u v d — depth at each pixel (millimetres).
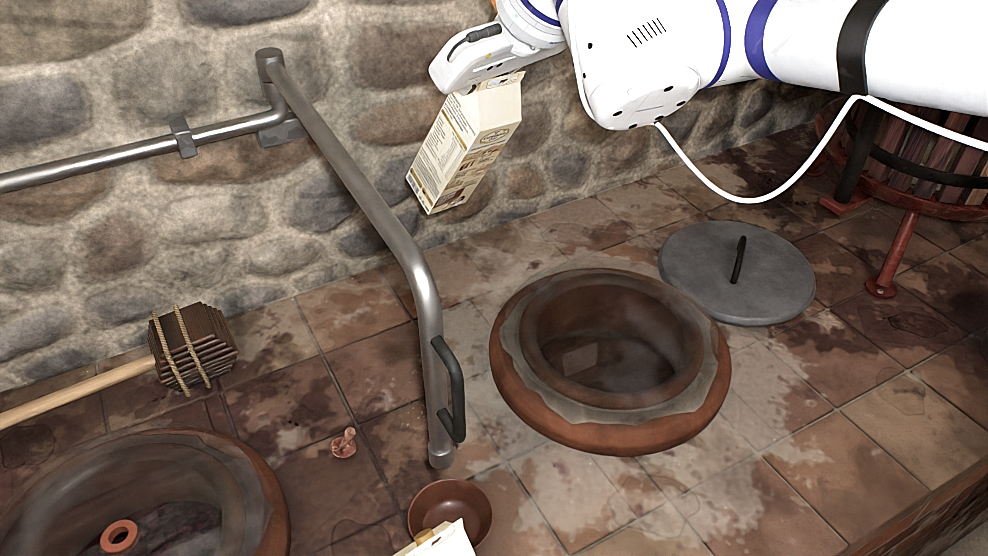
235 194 1237
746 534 1021
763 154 1797
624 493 1071
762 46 619
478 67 801
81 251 1156
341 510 1048
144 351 1286
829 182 1701
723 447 1132
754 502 1059
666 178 1714
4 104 973
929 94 488
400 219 1442
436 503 1033
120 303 1242
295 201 1296
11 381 1235
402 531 1024
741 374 1248
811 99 1904
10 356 1201
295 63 1139
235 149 1174
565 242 1527
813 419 1176
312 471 1098
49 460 1112
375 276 1441
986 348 1270
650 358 1546
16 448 1128
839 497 1067
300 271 1403
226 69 1103
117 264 1195
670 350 1324
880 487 1080
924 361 1279
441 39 1241
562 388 1141
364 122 1272
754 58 636
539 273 1456
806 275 1410
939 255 1505
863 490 1076
